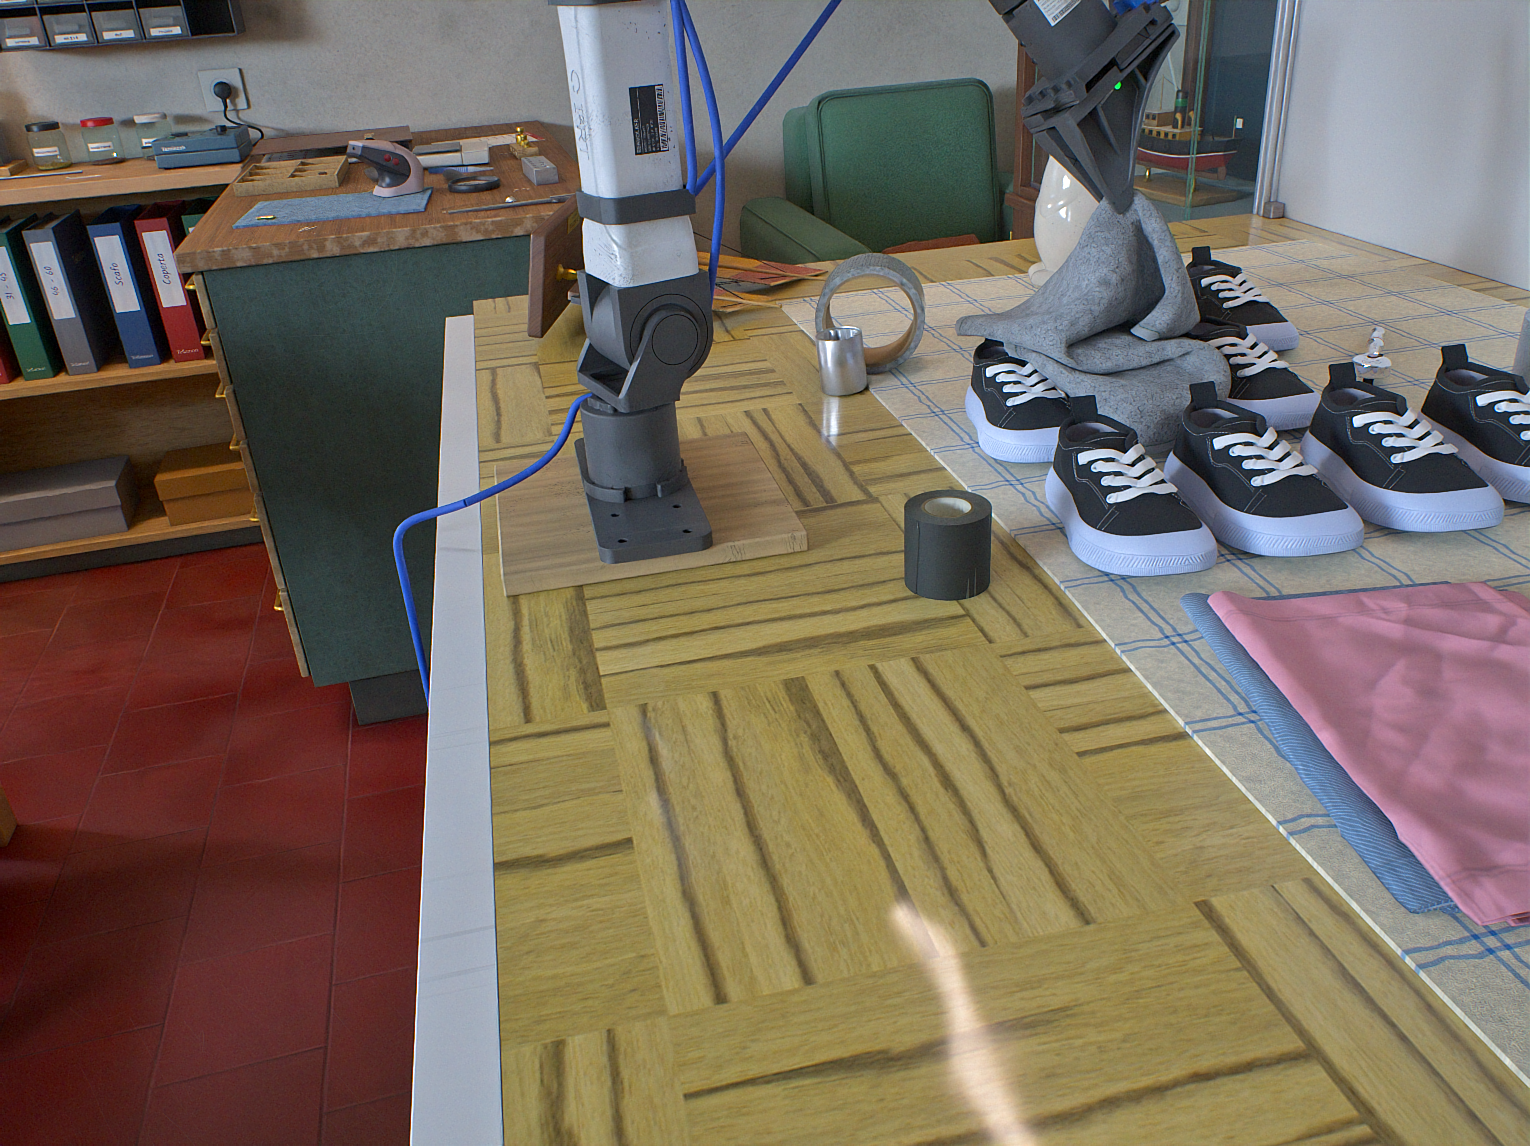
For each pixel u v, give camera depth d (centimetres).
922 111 279.7
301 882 172.5
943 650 65.1
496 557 78.6
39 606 255.7
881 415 97.9
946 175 285.4
